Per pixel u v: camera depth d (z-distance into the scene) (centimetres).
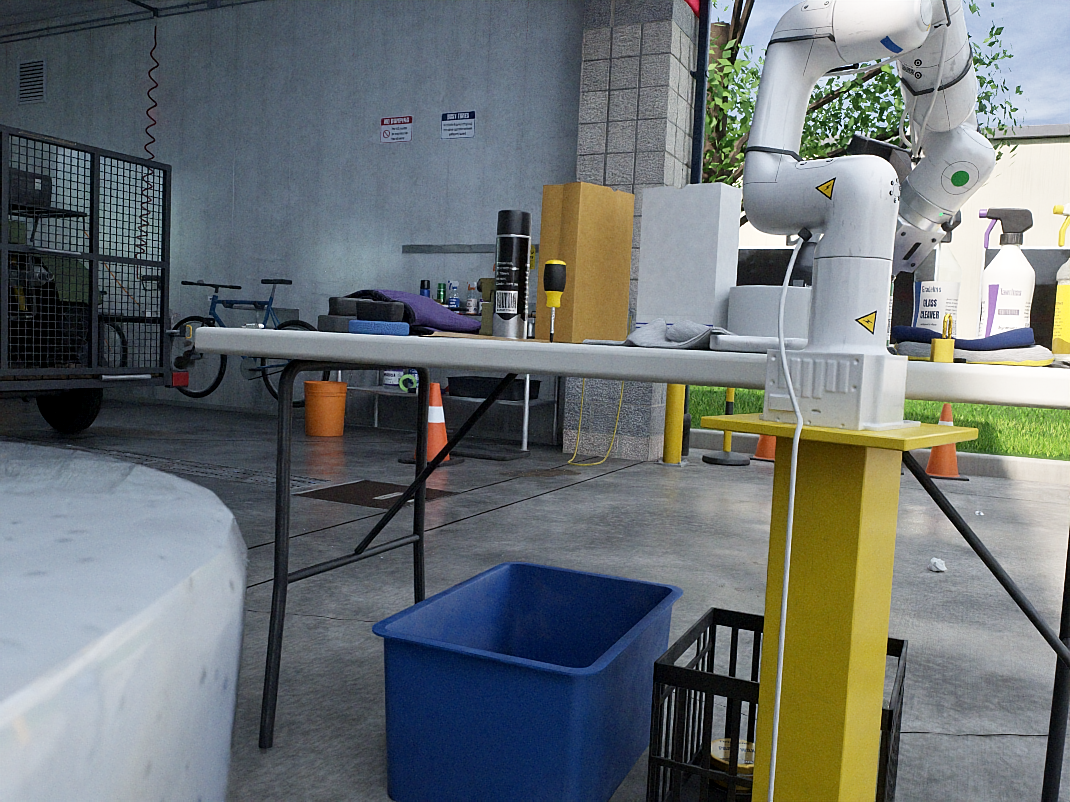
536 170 641.3
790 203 96.3
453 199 672.0
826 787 93.4
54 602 12.0
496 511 385.0
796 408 88.9
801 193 95.2
